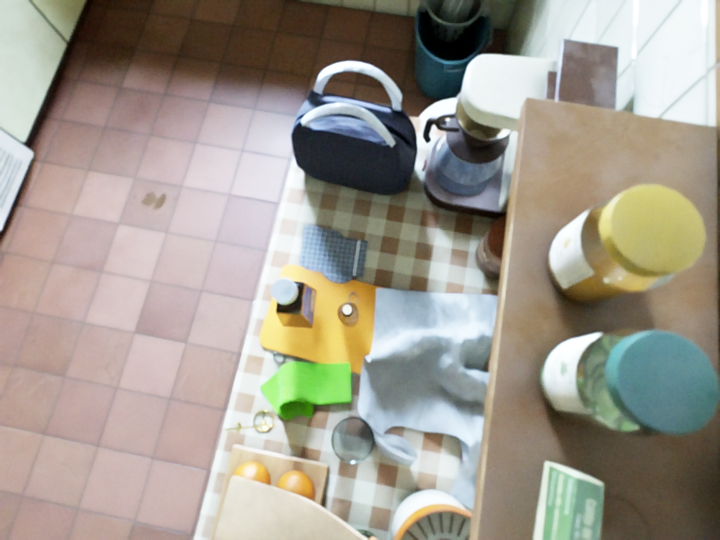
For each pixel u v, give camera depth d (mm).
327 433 826
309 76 1915
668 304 417
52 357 1624
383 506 793
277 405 836
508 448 387
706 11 526
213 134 1849
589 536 316
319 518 716
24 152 1725
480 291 890
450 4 1638
